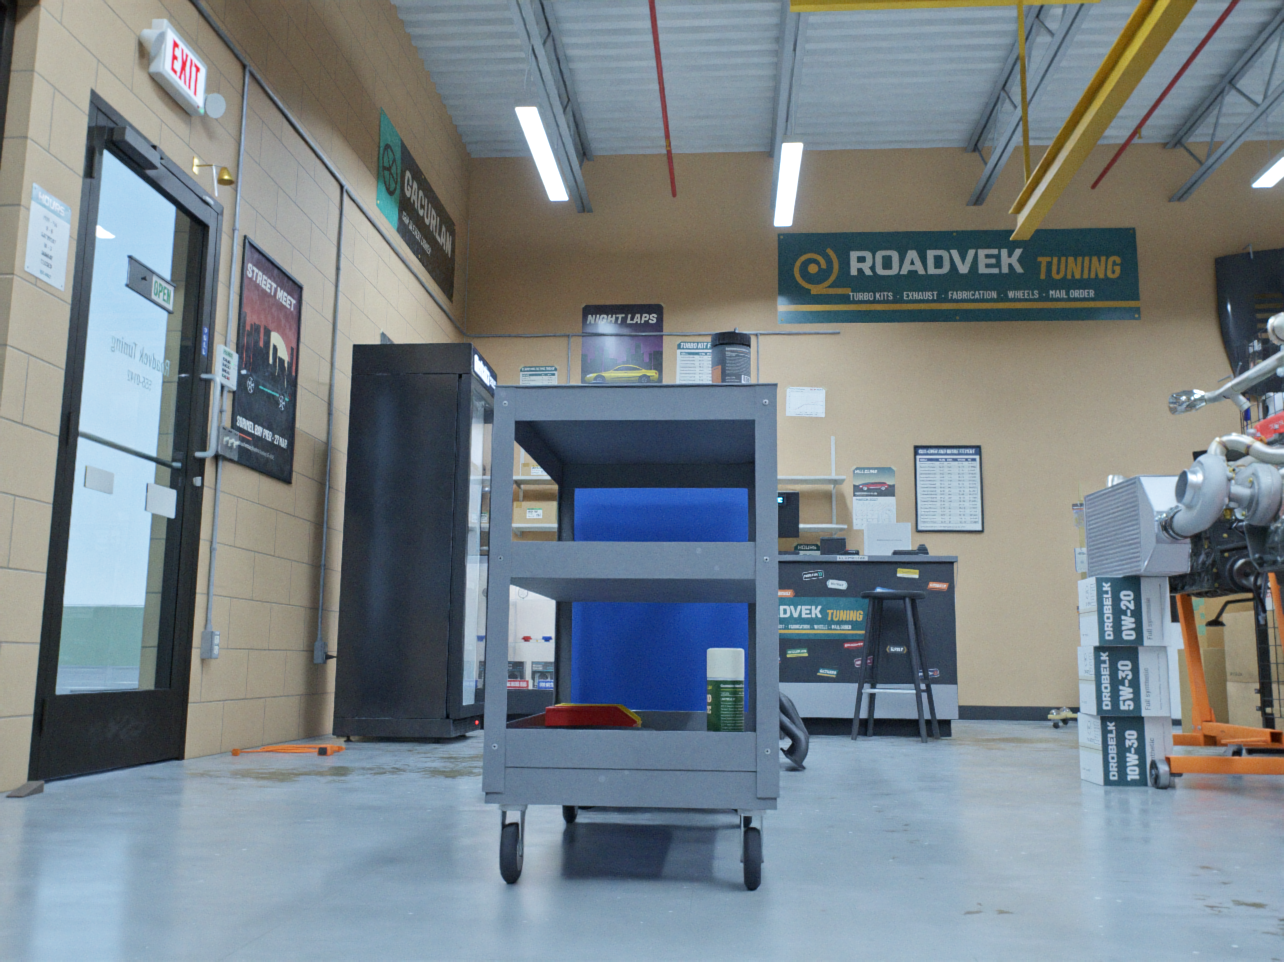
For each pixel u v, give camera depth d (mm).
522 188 8691
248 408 4692
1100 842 2449
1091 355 8173
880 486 8138
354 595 5191
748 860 1866
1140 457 8036
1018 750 5076
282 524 5060
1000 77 7379
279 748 4548
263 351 4844
